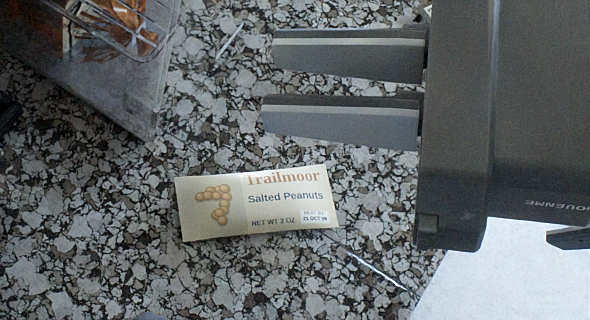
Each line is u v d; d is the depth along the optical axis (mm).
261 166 888
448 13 337
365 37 355
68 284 828
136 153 887
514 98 318
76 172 875
